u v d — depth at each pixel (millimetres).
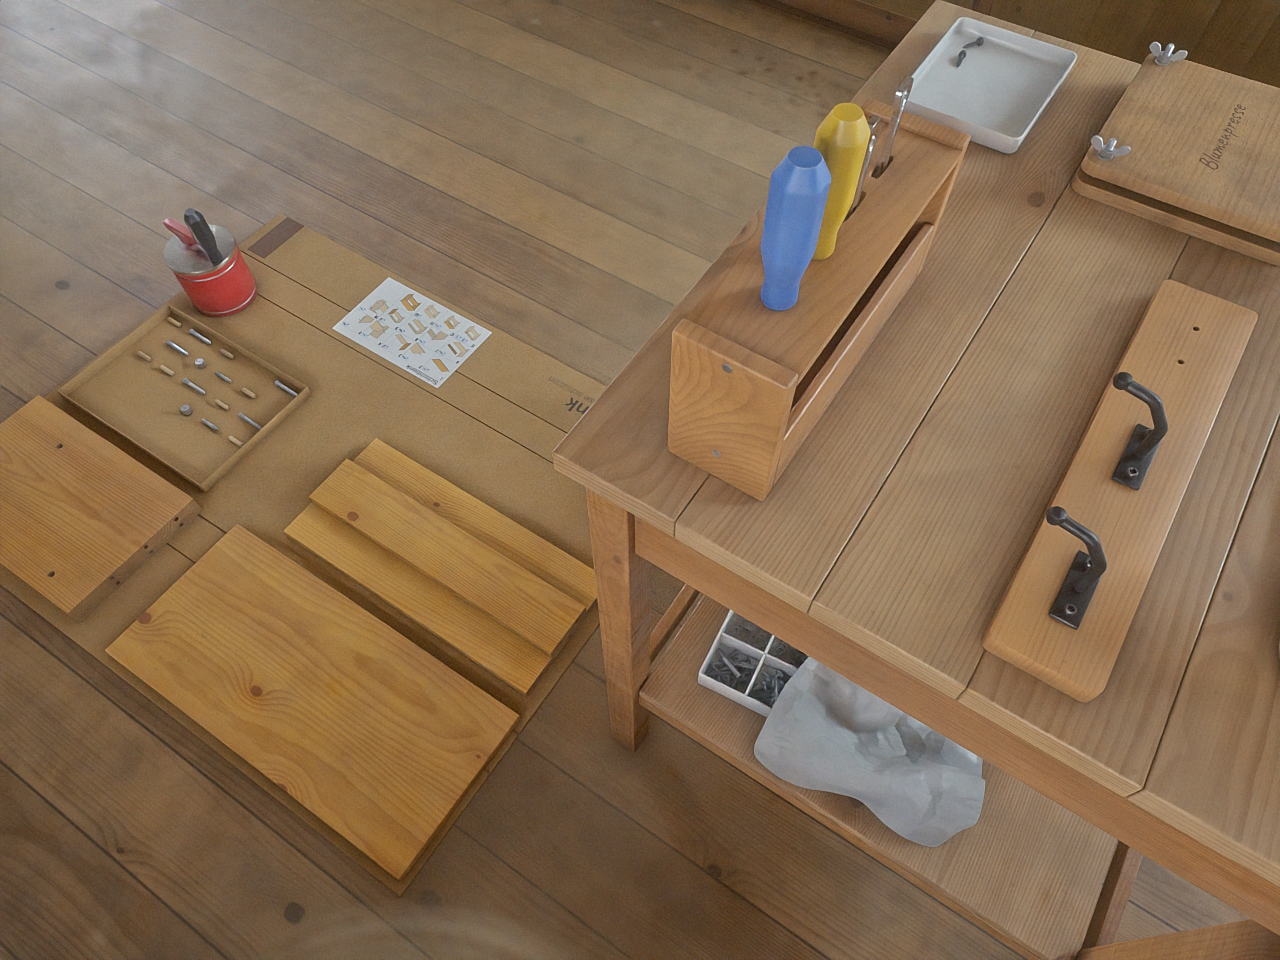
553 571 1410
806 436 645
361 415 1593
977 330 706
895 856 978
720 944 1157
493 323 1714
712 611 1129
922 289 727
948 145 627
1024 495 625
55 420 1544
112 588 1409
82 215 1868
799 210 475
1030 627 554
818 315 546
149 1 2269
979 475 633
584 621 1384
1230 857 522
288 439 1566
